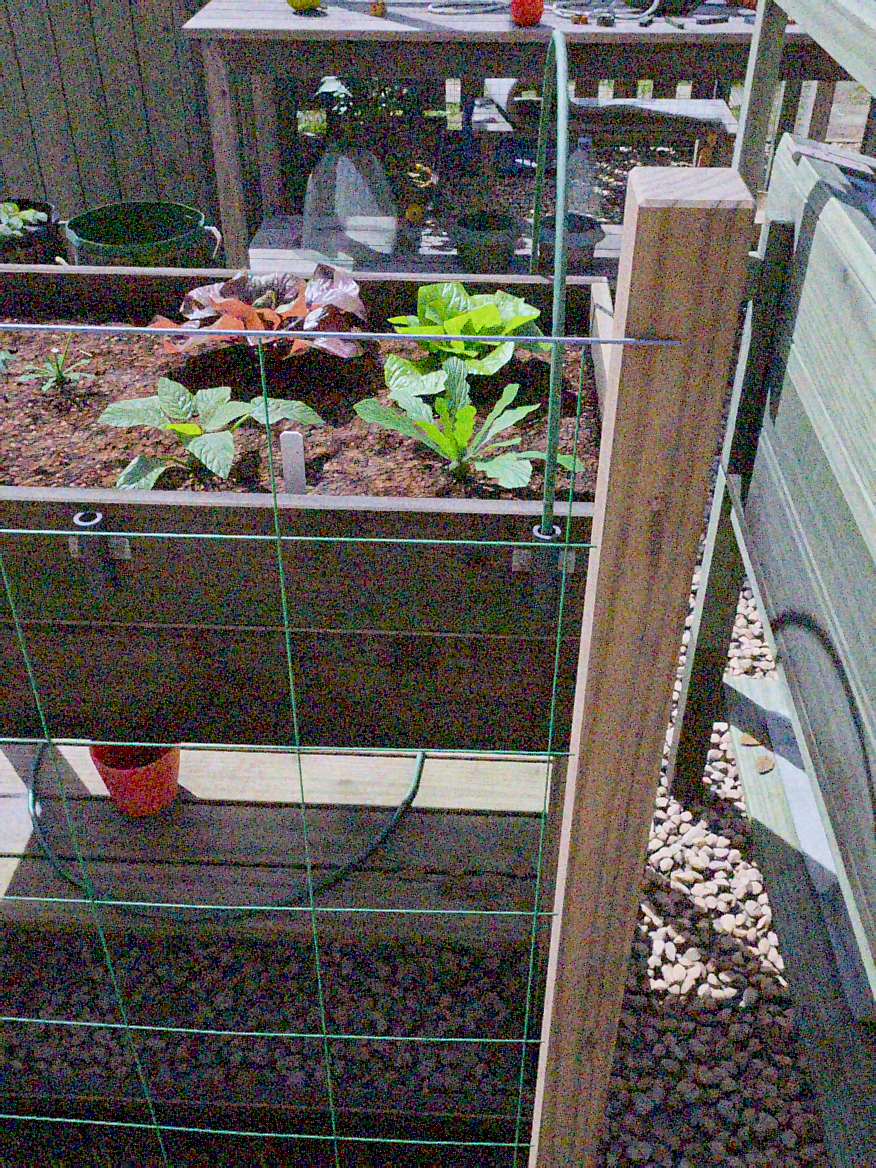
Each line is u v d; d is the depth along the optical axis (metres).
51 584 0.920
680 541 0.463
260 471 0.998
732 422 1.221
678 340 0.410
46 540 0.894
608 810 0.560
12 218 2.503
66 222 2.698
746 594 2.064
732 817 1.638
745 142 1.039
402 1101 1.140
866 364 0.866
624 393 0.425
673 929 1.478
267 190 2.874
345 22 2.256
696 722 1.579
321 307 1.198
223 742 1.016
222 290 1.158
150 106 2.916
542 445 1.038
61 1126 1.148
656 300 0.403
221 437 0.933
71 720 1.010
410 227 2.829
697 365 0.417
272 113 2.765
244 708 0.991
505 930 1.265
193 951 1.458
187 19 2.789
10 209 2.515
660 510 0.455
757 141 1.038
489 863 1.341
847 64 0.739
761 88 1.011
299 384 1.135
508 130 2.884
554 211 3.771
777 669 1.133
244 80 2.799
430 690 0.967
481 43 2.220
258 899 1.299
